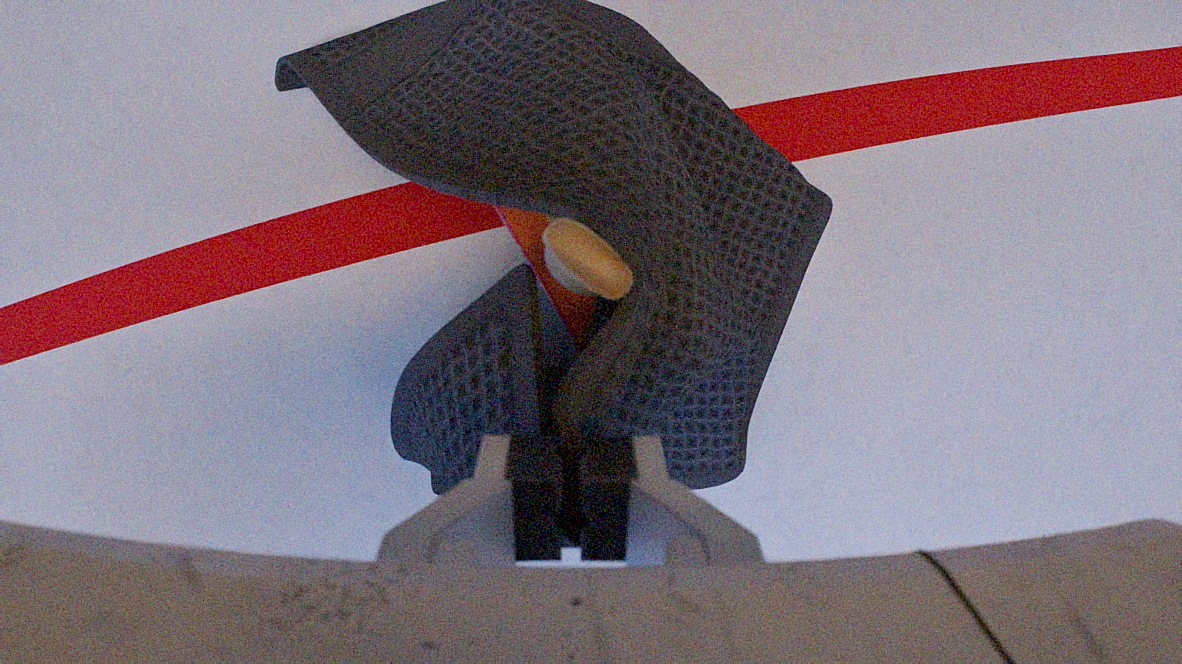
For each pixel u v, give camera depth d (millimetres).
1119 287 319
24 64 275
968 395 320
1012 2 298
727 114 285
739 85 297
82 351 293
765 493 319
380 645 67
